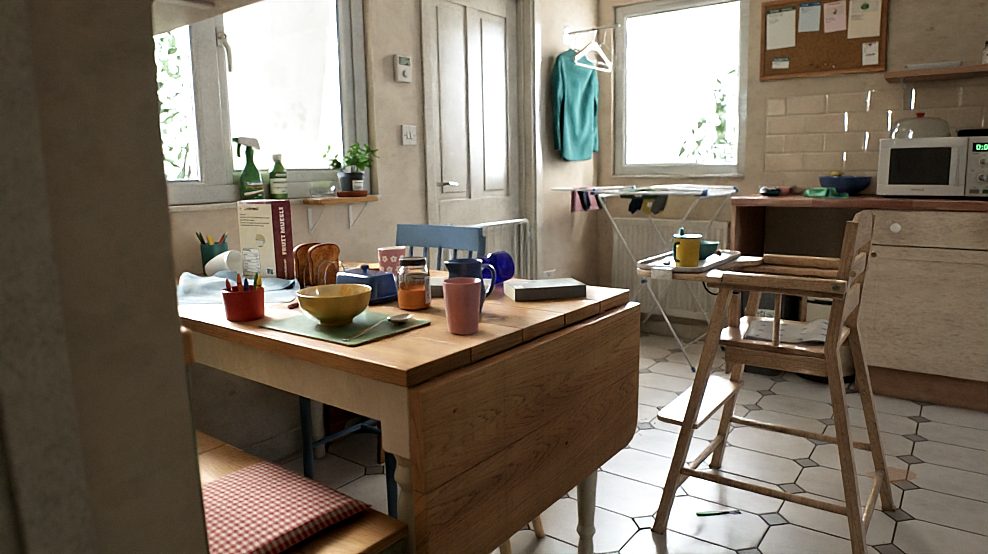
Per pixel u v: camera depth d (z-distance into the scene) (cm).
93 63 59.6
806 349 163.8
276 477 118.0
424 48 282.2
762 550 175.2
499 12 338.5
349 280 154.3
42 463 57.6
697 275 172.1
